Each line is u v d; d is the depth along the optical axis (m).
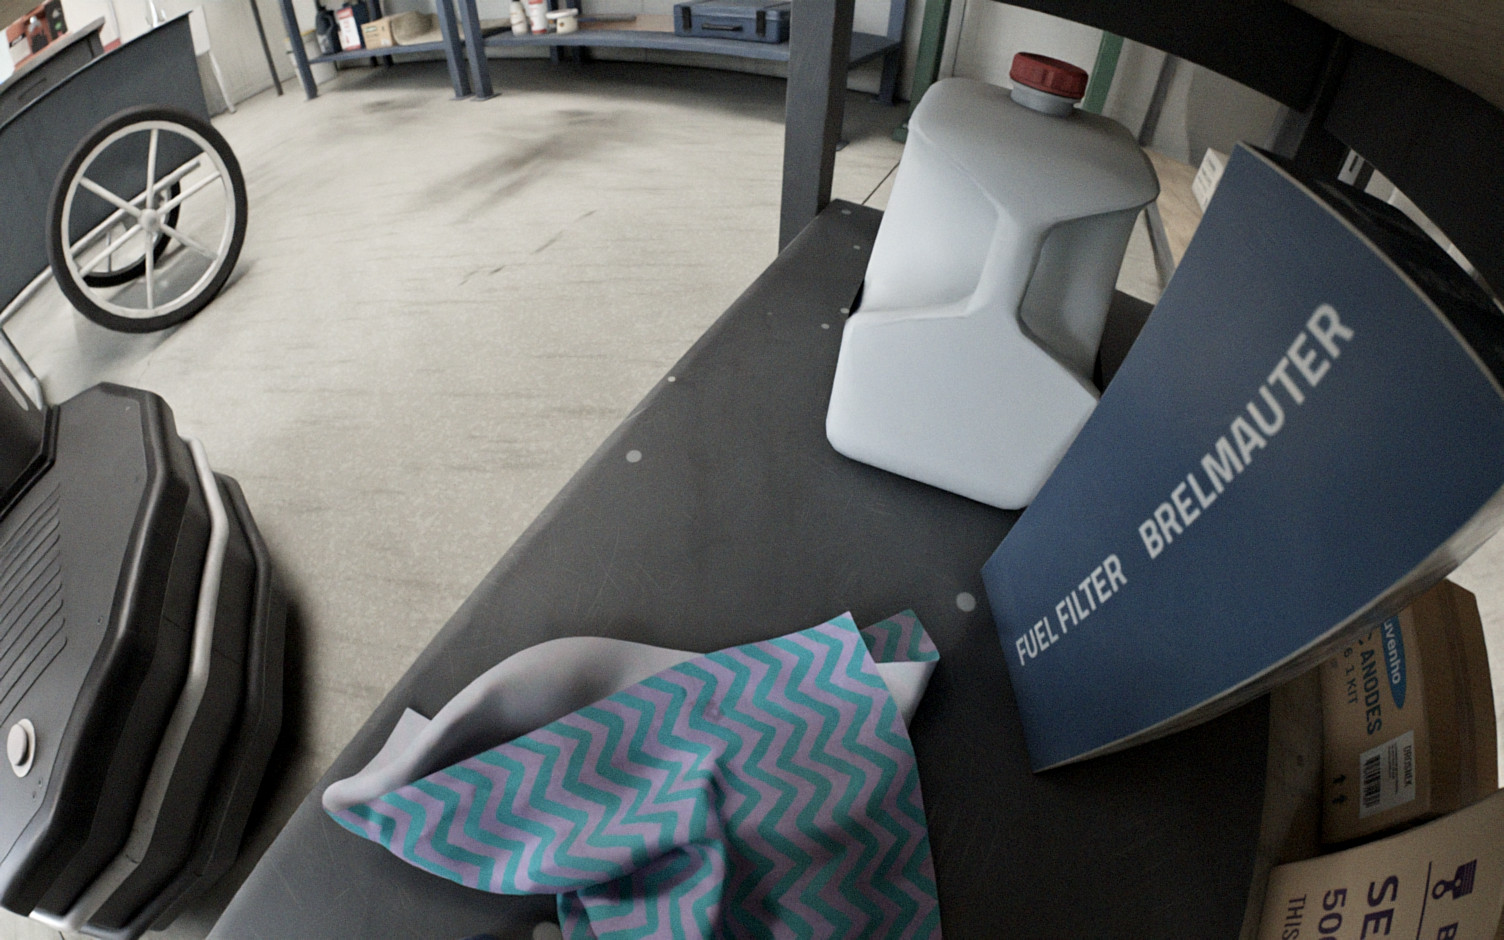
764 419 0.402
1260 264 0.118
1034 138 0.224
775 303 0.499
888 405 0.321
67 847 0.124
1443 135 0.135
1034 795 0.229
